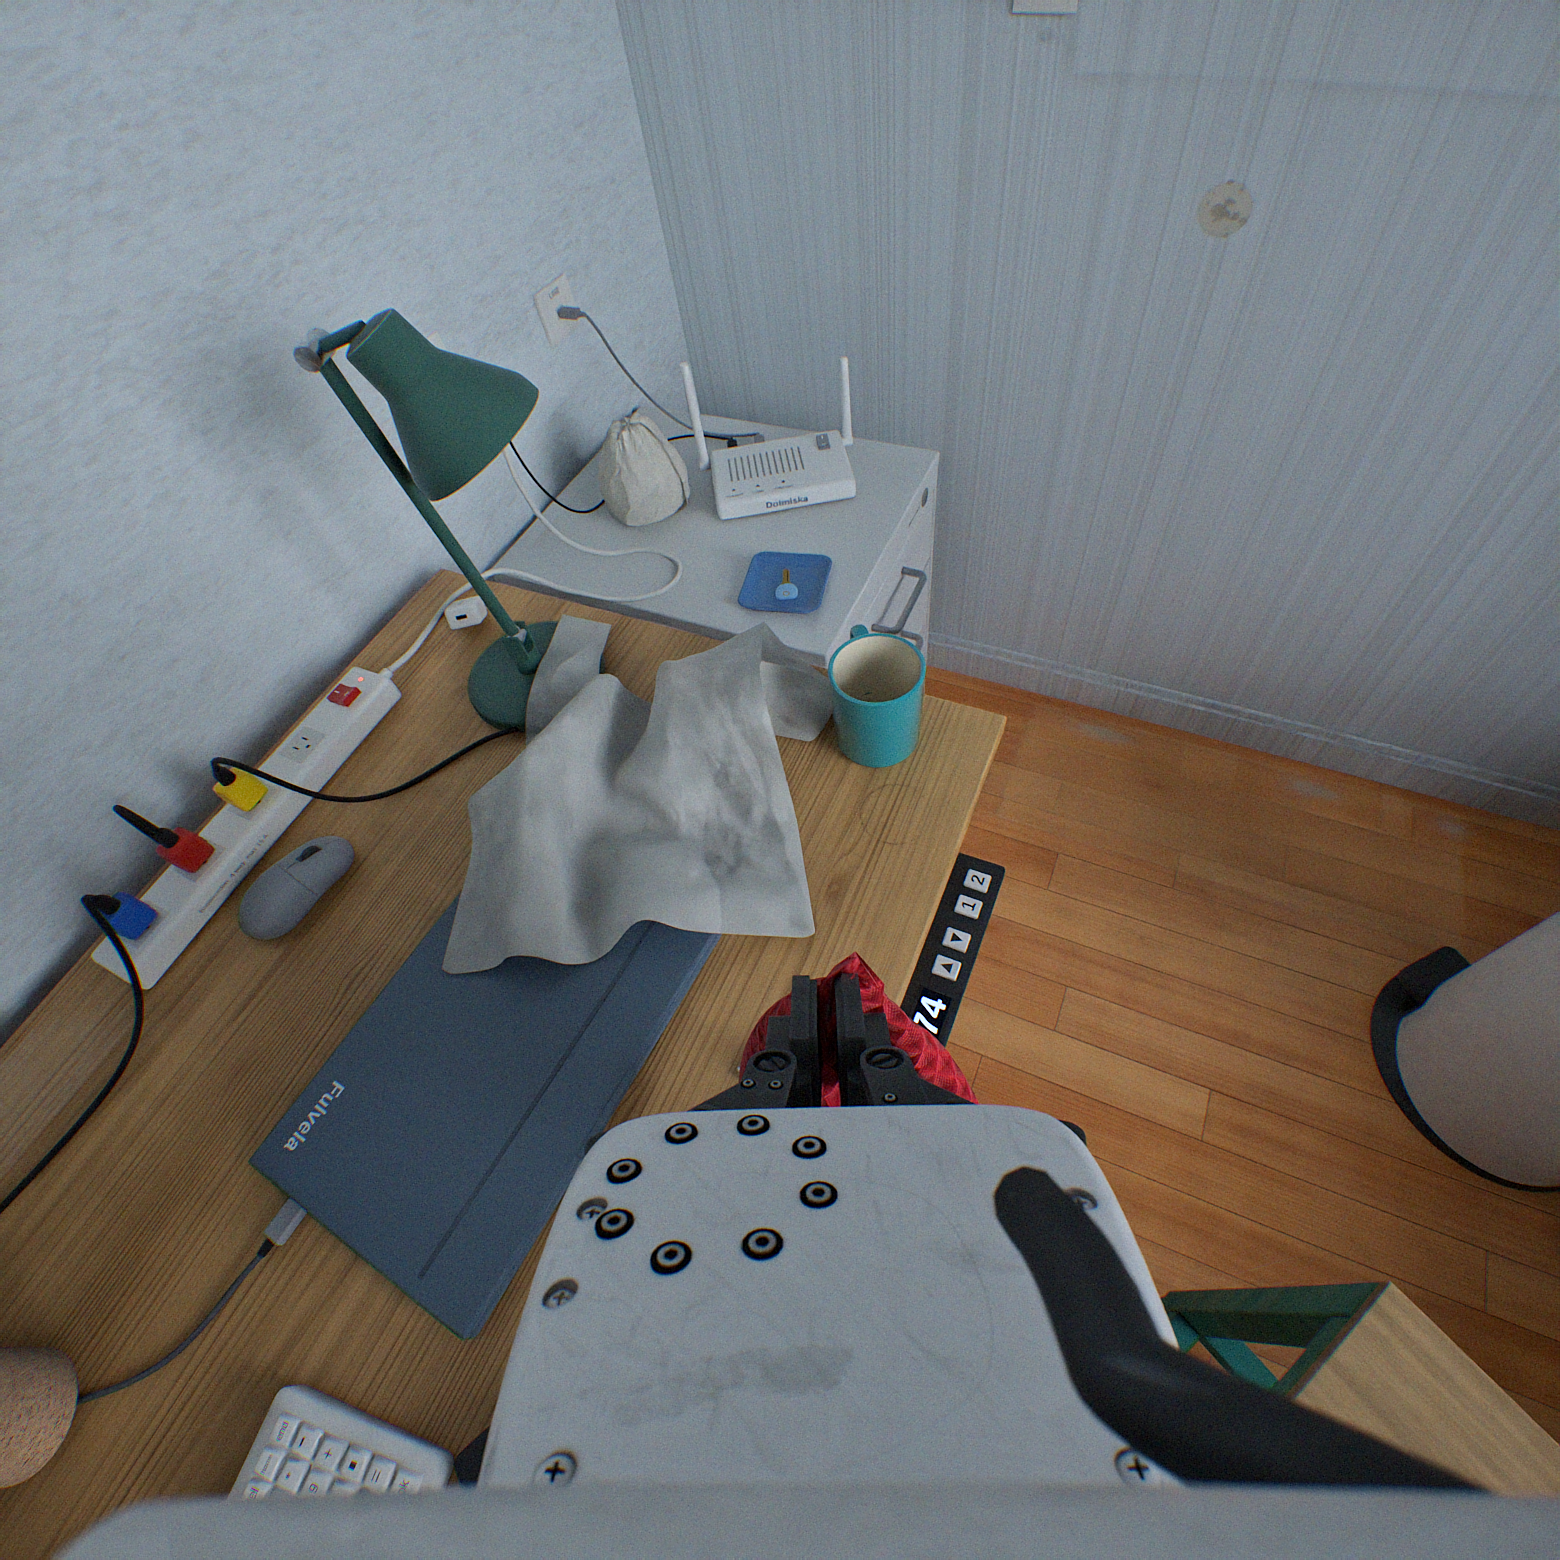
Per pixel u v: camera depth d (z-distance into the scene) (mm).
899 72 925
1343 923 1320
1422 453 1010
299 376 776
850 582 978
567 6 922
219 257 676
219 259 676
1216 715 1507
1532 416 921
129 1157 592
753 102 1018
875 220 1075
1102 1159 1164
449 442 544
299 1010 647
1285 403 1037
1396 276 876
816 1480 84
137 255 620
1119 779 1531
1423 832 1394
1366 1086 1174
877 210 1064
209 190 651
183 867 684
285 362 759
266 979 667
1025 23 840
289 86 680
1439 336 902
